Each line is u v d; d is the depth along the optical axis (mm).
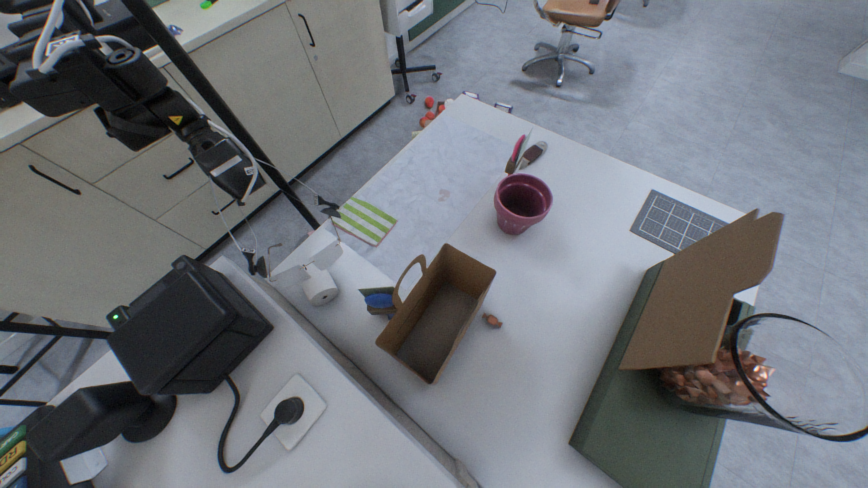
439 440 556
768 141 1830
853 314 1310
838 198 1604
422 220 802
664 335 474
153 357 383
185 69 707
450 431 562
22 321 1413
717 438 487
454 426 566
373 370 623
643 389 527
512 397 584
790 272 1419
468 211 808
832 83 2057
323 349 535
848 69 2069
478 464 535
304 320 657
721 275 434
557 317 656
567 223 773
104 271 1236
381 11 1740
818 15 2477
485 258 736
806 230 1522
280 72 1384
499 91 2218
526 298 681
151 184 1205
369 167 1910
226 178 425
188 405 470
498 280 706
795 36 2350
